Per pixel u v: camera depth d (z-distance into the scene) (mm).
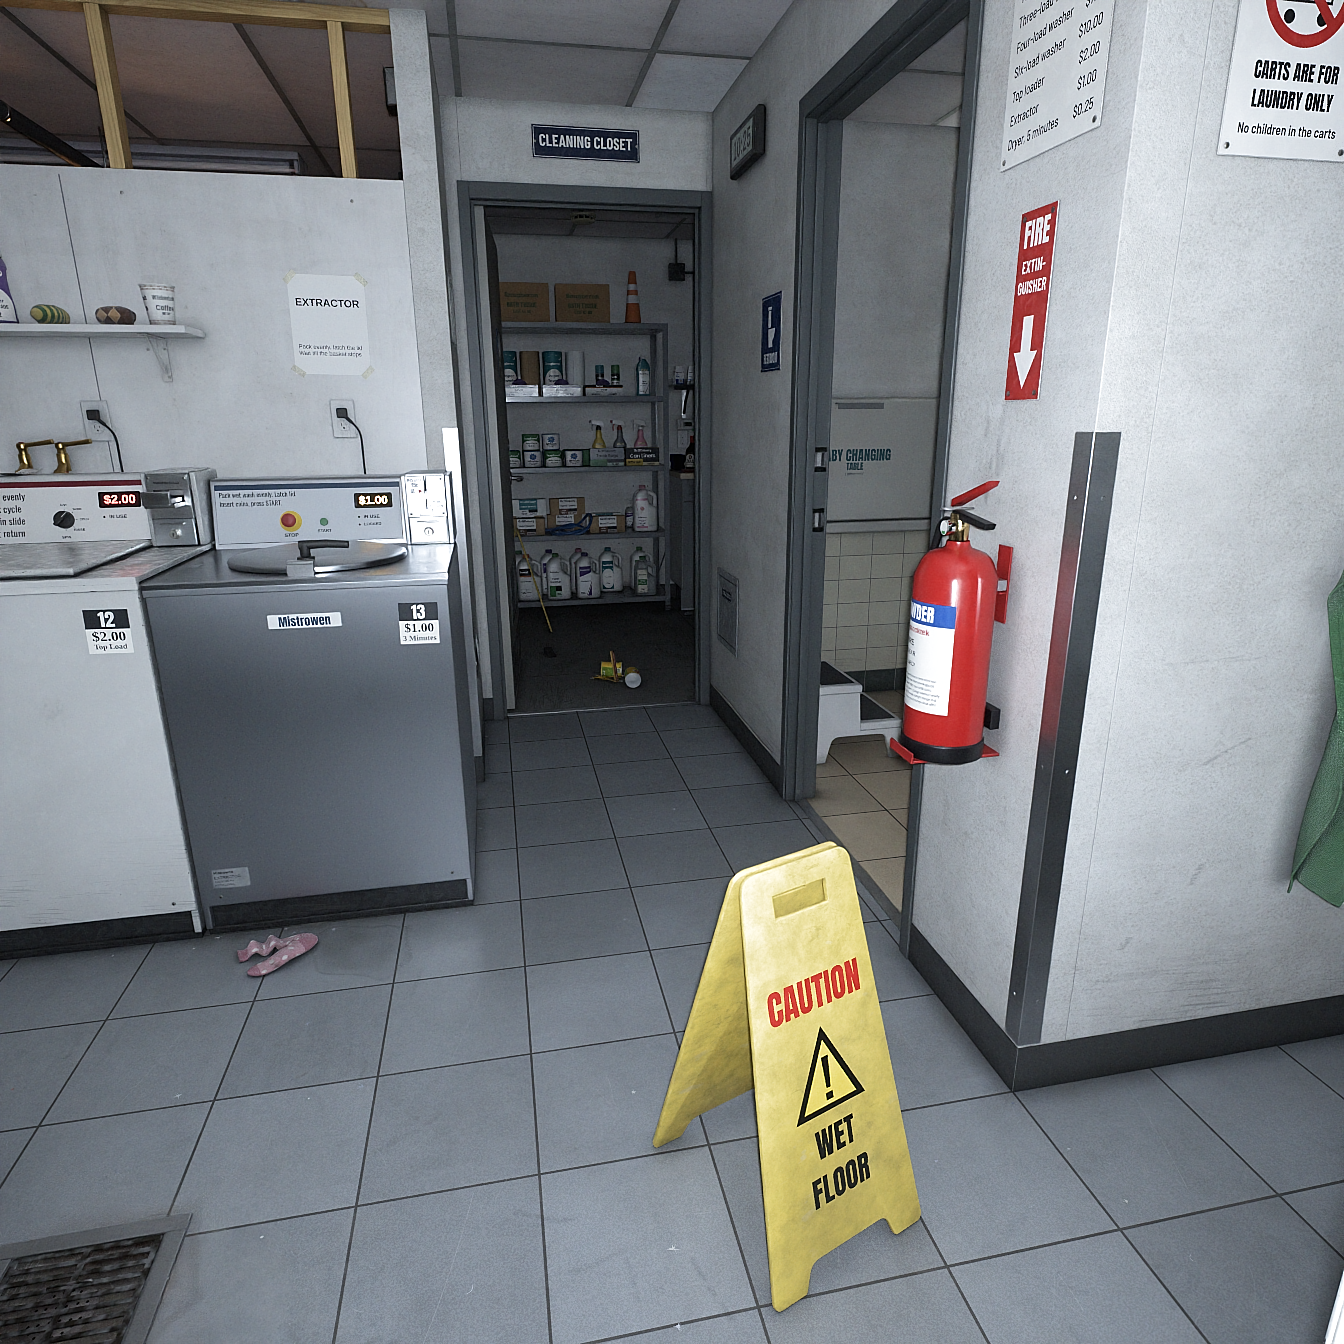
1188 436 1346
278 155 3675
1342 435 1402
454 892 2295
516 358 5461
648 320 5678
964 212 1608
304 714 2067
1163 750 1505
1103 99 1248
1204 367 1319
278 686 2037
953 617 1502
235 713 2034
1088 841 1526
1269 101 1223
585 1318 1245
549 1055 1761
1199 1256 1329
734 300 3125
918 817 1956
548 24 2519
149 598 1928
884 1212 1353
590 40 2629
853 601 3913
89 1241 1362
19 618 1877
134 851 2065
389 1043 1798
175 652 1970
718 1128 1576
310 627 2015
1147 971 1641
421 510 2417
